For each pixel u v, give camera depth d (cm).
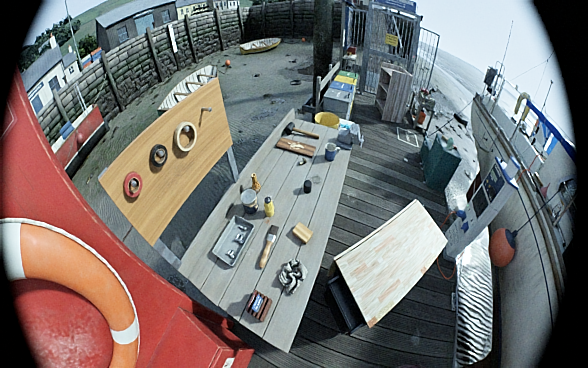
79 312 19.2
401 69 287.0
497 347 50.2
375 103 360.0
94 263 22.4
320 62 309.1
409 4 218.5
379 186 216.8
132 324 31.9
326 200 98.8
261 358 112.5
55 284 13.1
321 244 82.9
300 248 82.3
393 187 214.4
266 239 84.3
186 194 63.1
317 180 108.6
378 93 342.8
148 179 45.2
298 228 85.8
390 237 97.1
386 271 84.8
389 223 106.4
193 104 55.3
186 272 71.8
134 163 39.1
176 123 50.8
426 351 94.3
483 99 159.3
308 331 125.3
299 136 138.7
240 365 81.9
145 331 44.5
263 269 77.0
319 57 303.4
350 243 172.3
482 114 153.0
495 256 78.4
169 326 58.5
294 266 76.5
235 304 66.9
